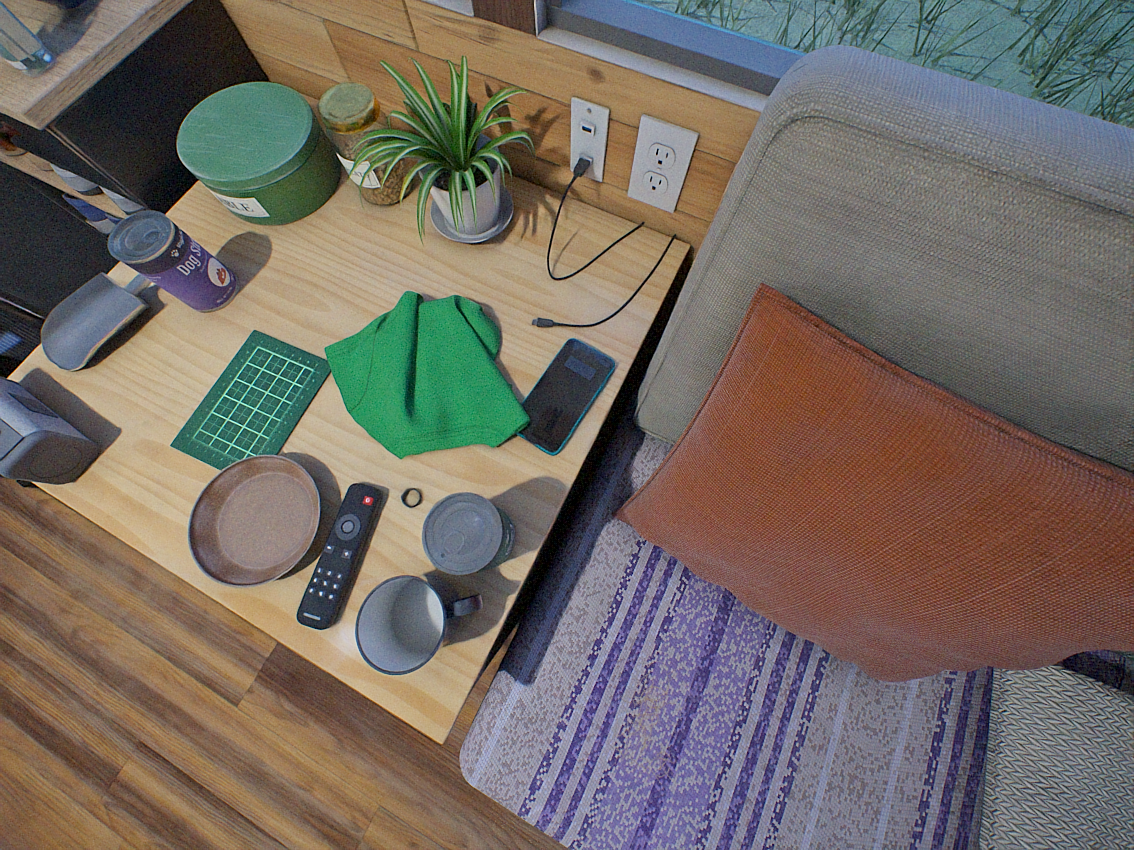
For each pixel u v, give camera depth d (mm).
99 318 583
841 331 359
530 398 537
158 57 597
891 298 313
